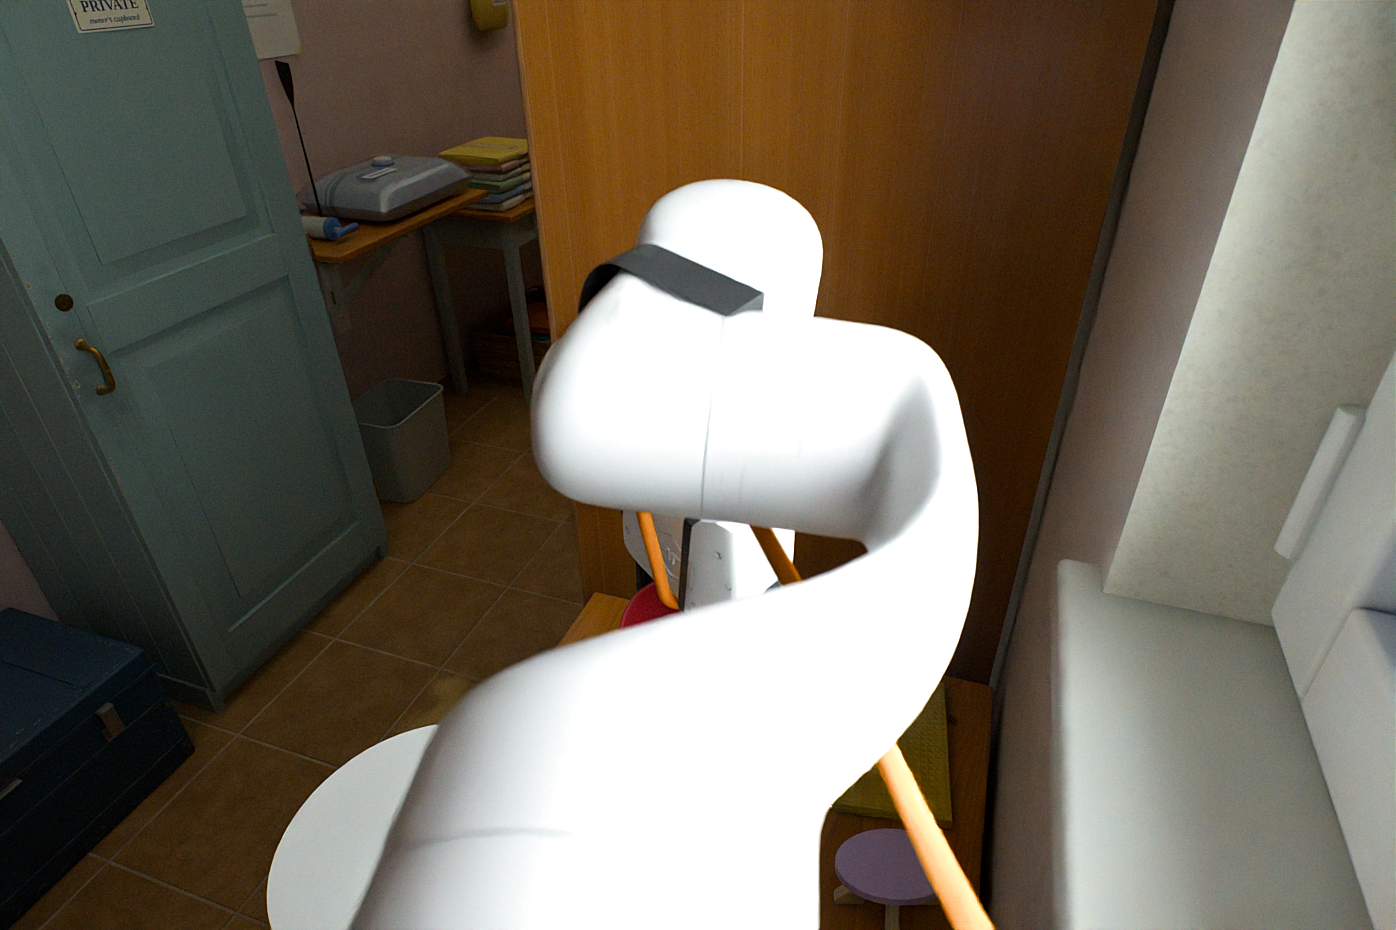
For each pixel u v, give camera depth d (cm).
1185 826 36.2
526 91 80.3
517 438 310.7
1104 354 64.5
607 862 12.5
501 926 11.7
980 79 67.2
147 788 180.3
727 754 14.6
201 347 176.9
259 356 191.7
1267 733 40.5
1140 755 39.4
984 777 82.0
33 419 161.9
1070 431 76.2
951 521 20.4
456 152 291.3
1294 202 36.1
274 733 195.4
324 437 217.0
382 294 294.7
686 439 25.3
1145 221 57.0
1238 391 40.9
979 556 90.7
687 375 25.3
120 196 155.3
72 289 149.8
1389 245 35.8
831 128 72.9
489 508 272.6
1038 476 83.5
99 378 157.2
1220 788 37.9
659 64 74.9
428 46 295.7
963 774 82.2
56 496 173.9
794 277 30.6
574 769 13.6
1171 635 46.2
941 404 23.9
